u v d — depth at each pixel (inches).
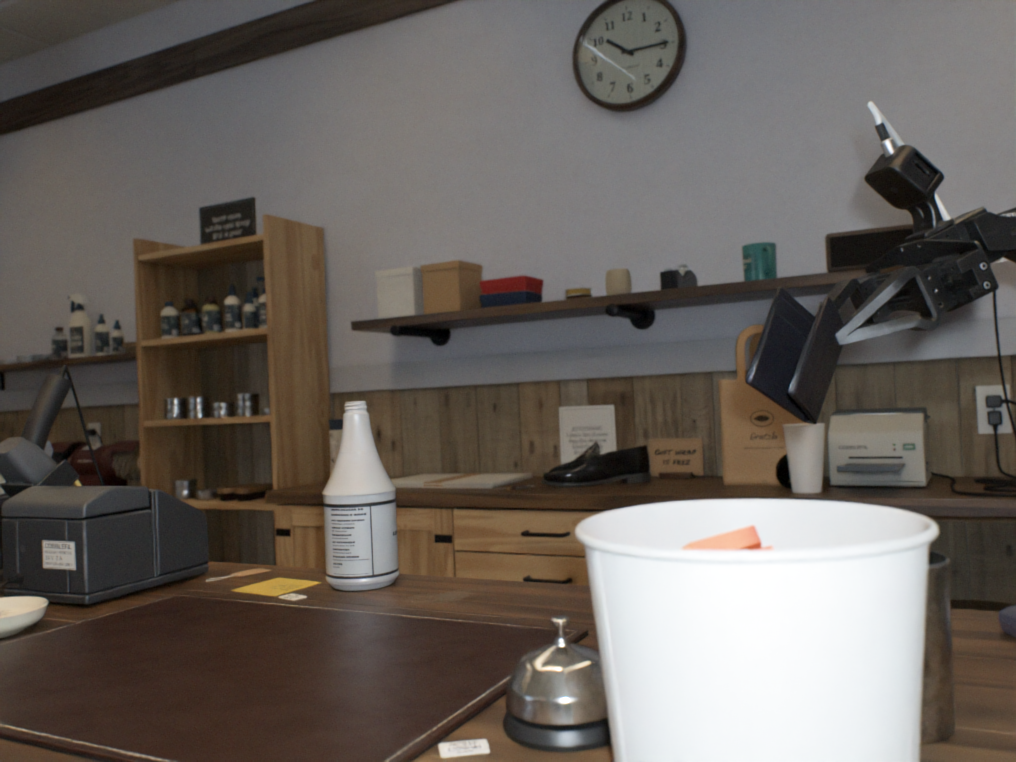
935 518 81.60
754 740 14.70
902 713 15.22
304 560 97.02
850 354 85.71
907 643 15.22
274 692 25.09
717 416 92.63
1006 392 77.08
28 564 39.73
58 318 143.12
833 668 14.52
